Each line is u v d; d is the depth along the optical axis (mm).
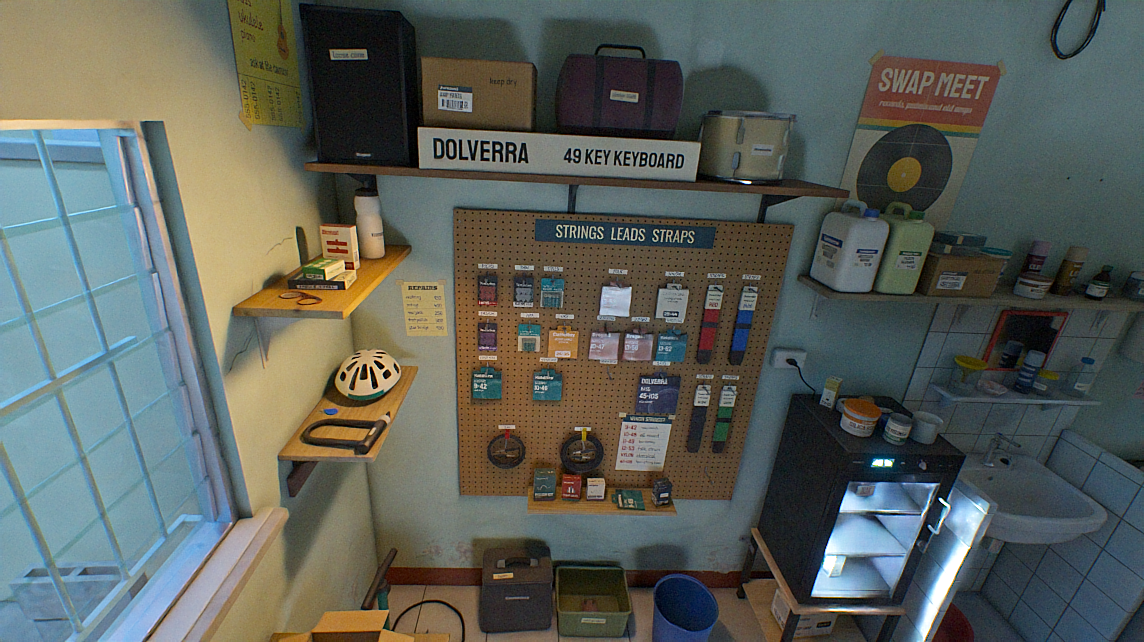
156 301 938
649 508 1982
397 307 1777
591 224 1662
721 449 2009
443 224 1671
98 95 733
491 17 1450
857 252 1543
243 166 1102
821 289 1633
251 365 1162
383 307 1775
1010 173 1670
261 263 1189
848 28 1491
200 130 957
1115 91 1583
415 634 1305
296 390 1391
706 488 2104
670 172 1353
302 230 1392
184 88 910
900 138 1615
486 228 1659
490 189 1633
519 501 2125
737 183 1378
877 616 2092
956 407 2009
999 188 1688
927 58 1529
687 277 1747
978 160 1650
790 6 1464
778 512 1993
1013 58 1537
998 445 1973
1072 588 2006
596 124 1338
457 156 1315
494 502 2123
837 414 1790
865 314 1848
